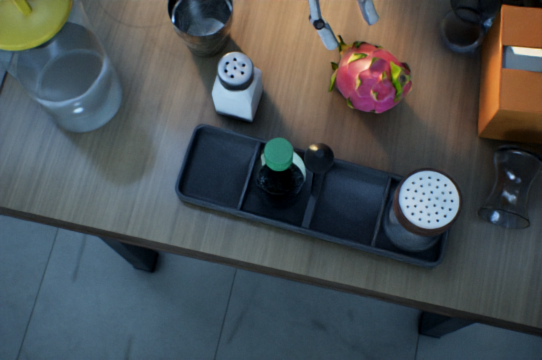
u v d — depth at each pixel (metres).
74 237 1.639
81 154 0.886
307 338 1.563
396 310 1.574
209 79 0.909
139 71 0.914
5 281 1.616
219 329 1.574
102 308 1.593
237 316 1.580
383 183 0.859
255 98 0.860
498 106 0.792
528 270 0.832
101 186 0.875
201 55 0.911
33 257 1.629
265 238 0.851
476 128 0.881
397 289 0.831
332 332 1.565
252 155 0.874
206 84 0.907
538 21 0.819
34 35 0.673
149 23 0.932
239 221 0.858
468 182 0.863
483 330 1.557
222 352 1.560
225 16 0.905
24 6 0.667
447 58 0.907
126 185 0.874
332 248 0.846
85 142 0.891
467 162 0.869
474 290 0.828
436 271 0.835
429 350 1.549
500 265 0.835
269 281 1.599
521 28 0.817
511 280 0.830
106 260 1.622
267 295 1.590
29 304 1.600
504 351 1.544
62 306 1.597
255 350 1.559
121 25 0.933
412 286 0.831
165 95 0.904
